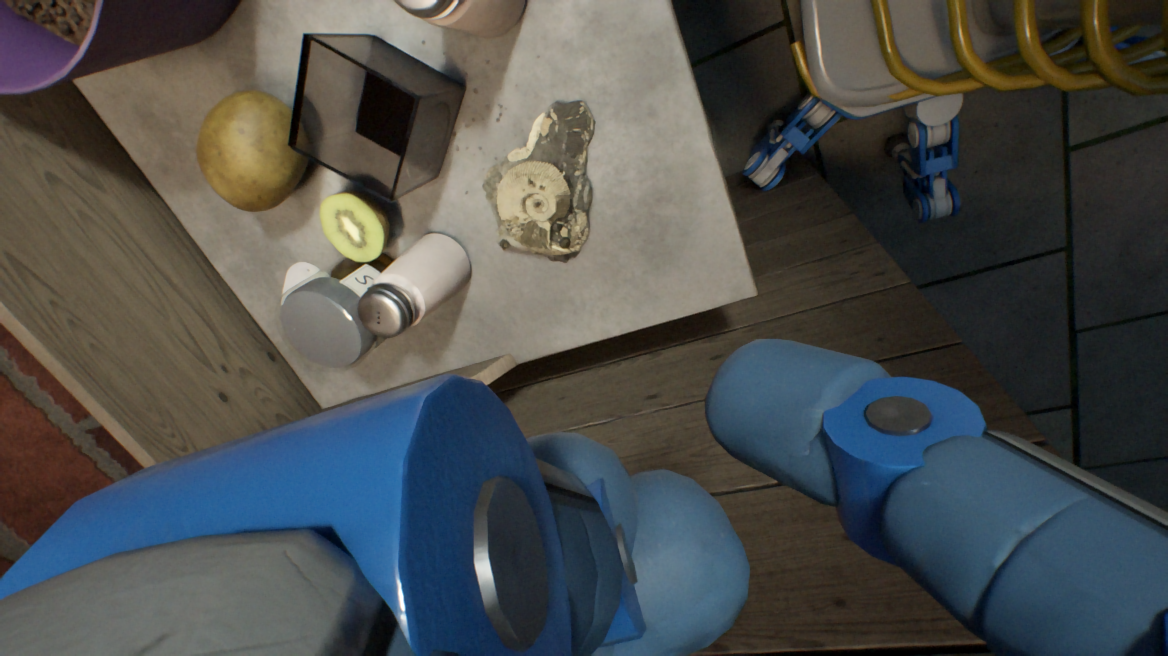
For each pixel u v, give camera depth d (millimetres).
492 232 440
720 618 54
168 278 476
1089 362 1260
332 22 382
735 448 76
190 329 482
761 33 1066
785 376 70
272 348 553
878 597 278
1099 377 1273
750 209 924
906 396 61
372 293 364
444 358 519
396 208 447
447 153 414
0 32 352
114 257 441
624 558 51
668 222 406
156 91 437
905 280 528
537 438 60
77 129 441
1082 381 1287
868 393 64
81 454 412
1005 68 705
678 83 357
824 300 559
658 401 524
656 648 53
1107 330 1216
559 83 372
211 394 484
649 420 503
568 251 420
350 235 427
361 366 546
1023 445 52
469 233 445
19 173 398
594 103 374
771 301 605
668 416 495
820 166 1167
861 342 471
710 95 1138
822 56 813
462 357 513
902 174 1140
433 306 406
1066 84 560
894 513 53
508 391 690
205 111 438
